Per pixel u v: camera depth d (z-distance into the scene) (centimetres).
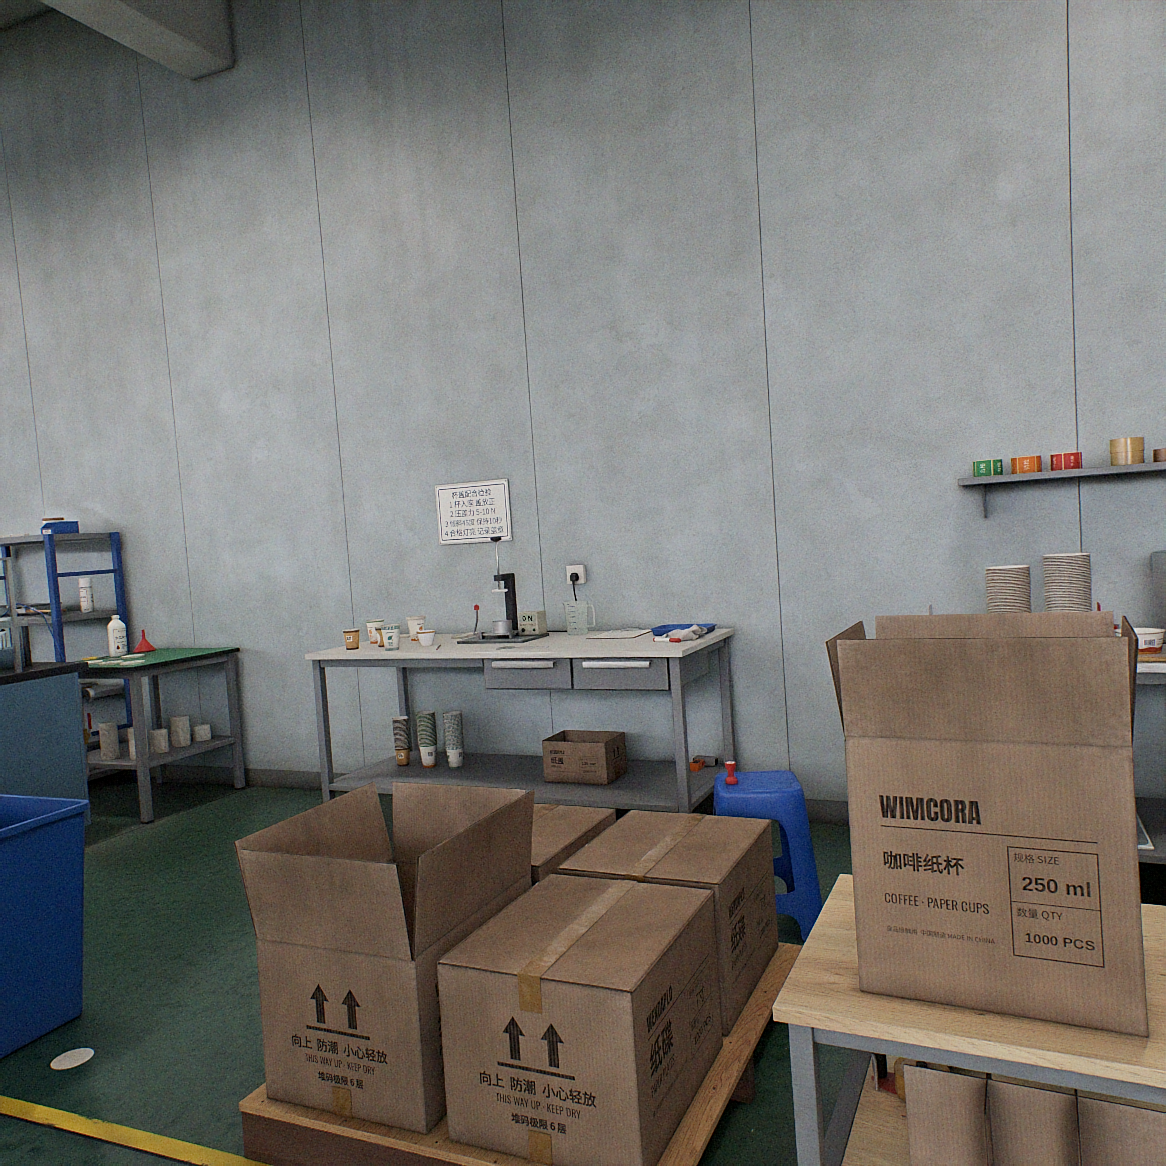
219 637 553.9
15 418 610.2
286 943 209.0
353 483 506.3
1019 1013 155.3
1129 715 144.8
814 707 413.4
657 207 425.8
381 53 478.7
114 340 569.8
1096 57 353.7
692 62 414.6
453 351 474.8
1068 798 149.7
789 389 407.6
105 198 563.5
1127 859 147.0
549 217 447.8
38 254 589.9
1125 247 354.0
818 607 409.4
